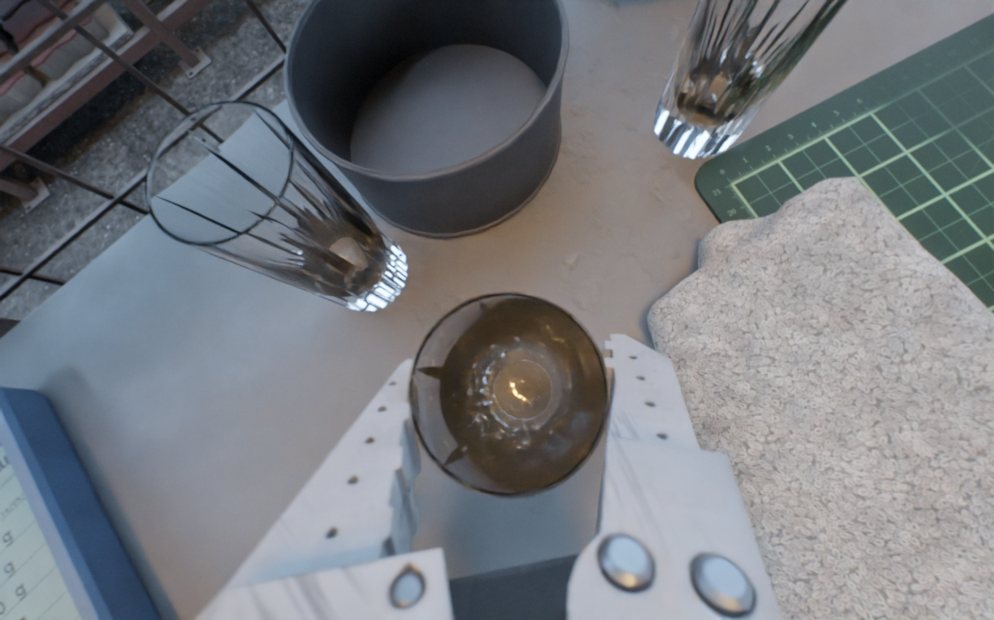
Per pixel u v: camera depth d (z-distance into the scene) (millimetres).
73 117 1424
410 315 198
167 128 1358
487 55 221
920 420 116
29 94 1206
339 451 75
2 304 1286
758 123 197
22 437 180
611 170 201
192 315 213
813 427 125
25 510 190
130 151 1357
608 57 215
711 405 142
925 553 106
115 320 218
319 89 188
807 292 137
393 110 221
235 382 202
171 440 199
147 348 212
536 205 202
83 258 1285
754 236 155
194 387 204
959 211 174
